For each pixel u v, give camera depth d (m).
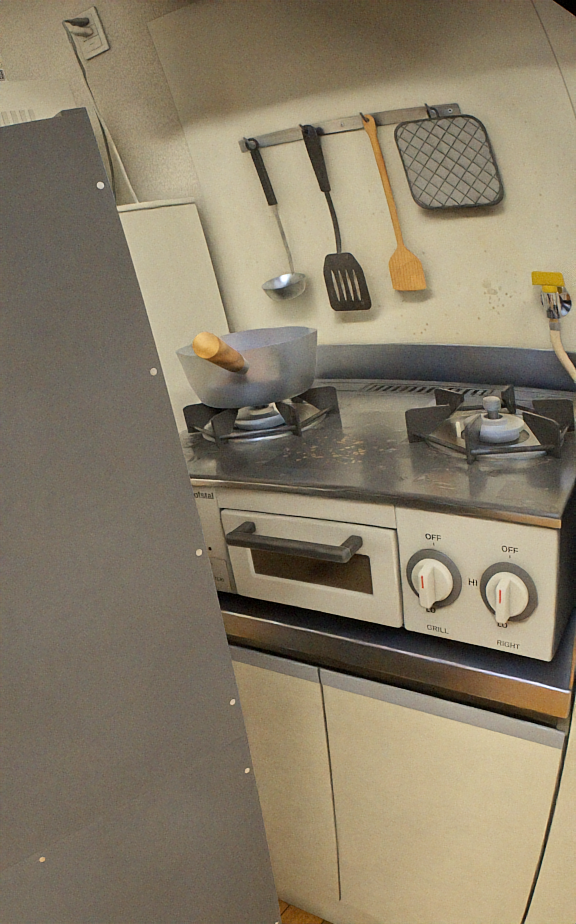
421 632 0.678
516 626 0.587
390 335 0.994
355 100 0.765
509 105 0.607
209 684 0.437
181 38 0.859
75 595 0.373
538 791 0.642
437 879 0.829
